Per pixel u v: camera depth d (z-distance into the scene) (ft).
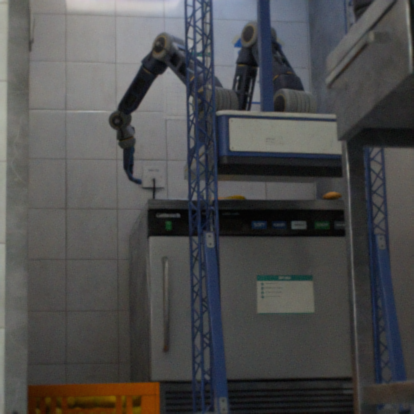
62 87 14.685
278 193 14.870
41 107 14.590
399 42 6.090
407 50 5.961
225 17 15.227
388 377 12.200
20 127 8.911
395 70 6.153
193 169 11.665
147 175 14.604
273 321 12.119
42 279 14.169
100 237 14.386
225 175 11.977
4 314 8.619
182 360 11.886
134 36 14.973
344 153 7.351
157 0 15.121
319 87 14.720
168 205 12.169
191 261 10.757
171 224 12.161
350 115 7.002
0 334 8.586
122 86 14.815
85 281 14.249
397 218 12.564
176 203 12.187
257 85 15.110
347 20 11.532
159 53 12.733
